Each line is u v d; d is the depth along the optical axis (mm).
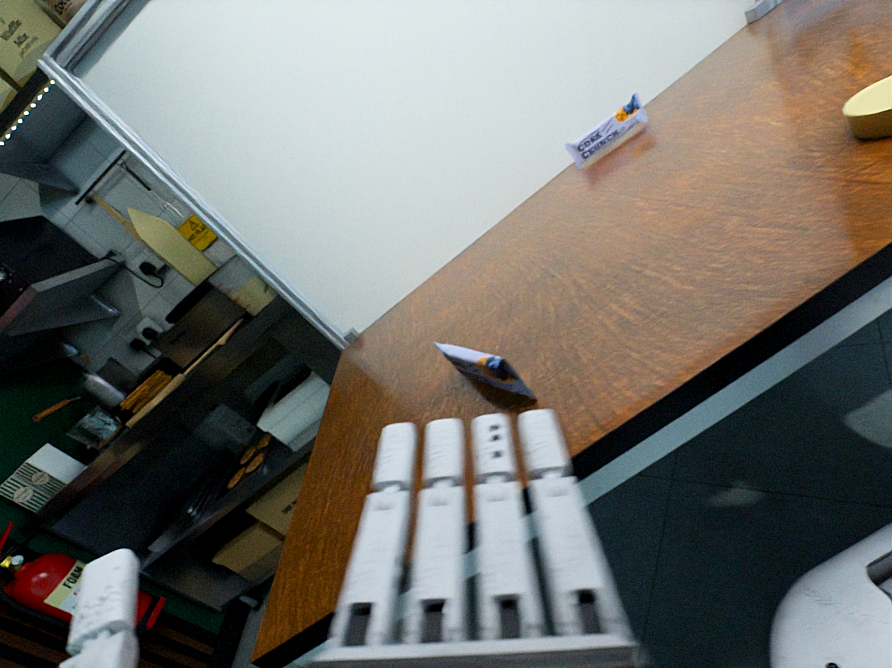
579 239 578
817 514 715
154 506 1565
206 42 711
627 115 756
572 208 685
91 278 1423
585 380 358
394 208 878
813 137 398
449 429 159
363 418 607
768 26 720
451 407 470
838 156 354
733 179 436
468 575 367
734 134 508
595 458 310
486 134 839
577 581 102
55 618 1065
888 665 326
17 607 1018
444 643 86
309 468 601
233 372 1827
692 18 794
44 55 663
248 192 826
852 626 356
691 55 823
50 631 1114
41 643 1090
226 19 701
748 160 444
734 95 595
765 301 294
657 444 327
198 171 797
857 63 442
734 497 824
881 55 423
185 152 780
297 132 792
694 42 814
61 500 1166
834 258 282
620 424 299
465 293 718
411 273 945
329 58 747
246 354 1095
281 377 1871
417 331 735
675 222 449
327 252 899
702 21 799
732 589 717
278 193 834
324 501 500
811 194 342
